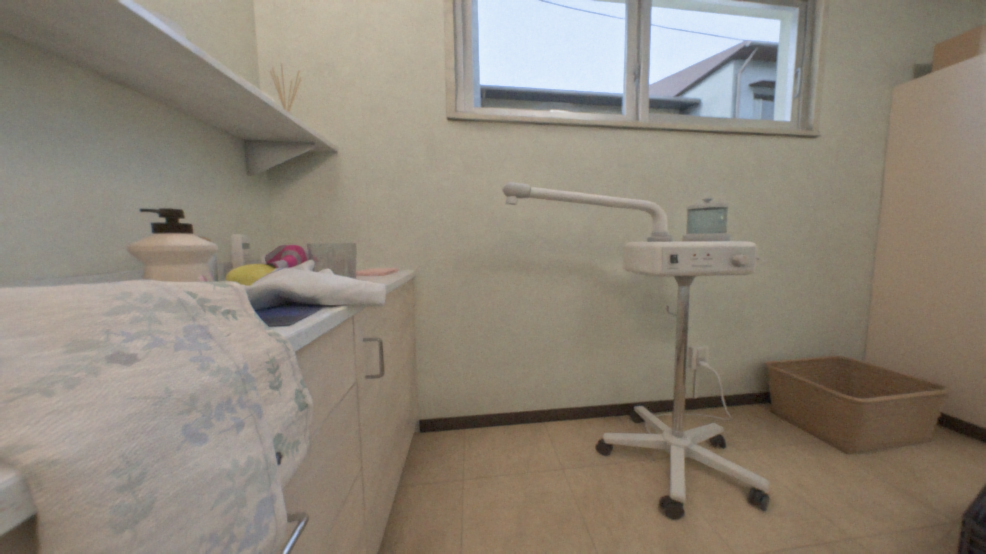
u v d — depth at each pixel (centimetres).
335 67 96.3
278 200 97.7
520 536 71.4
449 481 87.9
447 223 105.4
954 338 109.2
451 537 71.2
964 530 57.7
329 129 97.7
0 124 41.5
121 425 15.7
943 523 74.1
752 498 78.6
